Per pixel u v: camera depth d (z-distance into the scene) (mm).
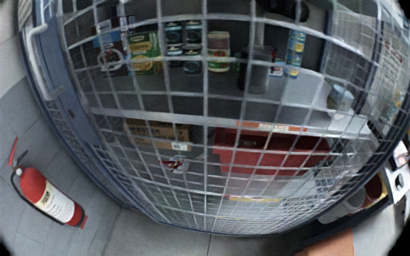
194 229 852
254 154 529
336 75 650
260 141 859
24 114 290
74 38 491
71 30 451
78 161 584
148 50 526
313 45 601
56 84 209
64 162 529
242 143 761
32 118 337
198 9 641
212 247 793
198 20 493
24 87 273
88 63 645
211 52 498
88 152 360
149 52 532
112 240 767
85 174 680
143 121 781
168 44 579
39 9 97
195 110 381
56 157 478
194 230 845
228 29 687
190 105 400
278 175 668
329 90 490
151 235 859
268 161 587
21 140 272
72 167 583
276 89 470
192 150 838
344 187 350
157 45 570
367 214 227
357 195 502
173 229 913
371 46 385
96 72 726
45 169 397
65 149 543
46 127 422
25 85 277
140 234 855
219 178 689
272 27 619
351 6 185
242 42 717
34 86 303
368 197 407
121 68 598
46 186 305
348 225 326
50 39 140
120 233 833
